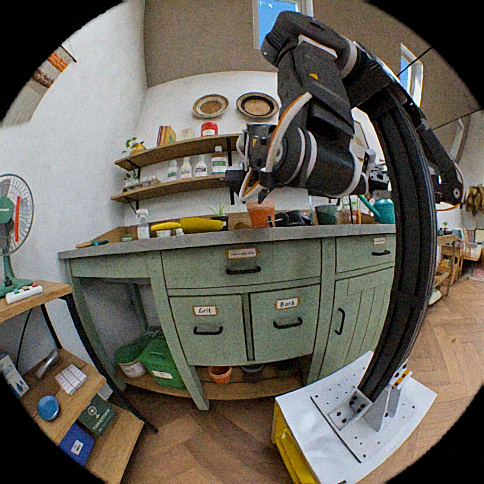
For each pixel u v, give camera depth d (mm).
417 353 434
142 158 812
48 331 210
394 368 116
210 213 995
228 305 442
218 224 444
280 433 262
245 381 606
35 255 224
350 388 223
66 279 406
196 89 885
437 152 102
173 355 450
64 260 393
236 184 304
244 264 434
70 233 454
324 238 440
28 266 179
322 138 101
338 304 463
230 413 479
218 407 516
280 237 403
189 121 922
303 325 462
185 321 440
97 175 617
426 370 263
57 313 300
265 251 434
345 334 487
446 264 934
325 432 129
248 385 567
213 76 874
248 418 445
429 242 98
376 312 490
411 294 123
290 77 86
